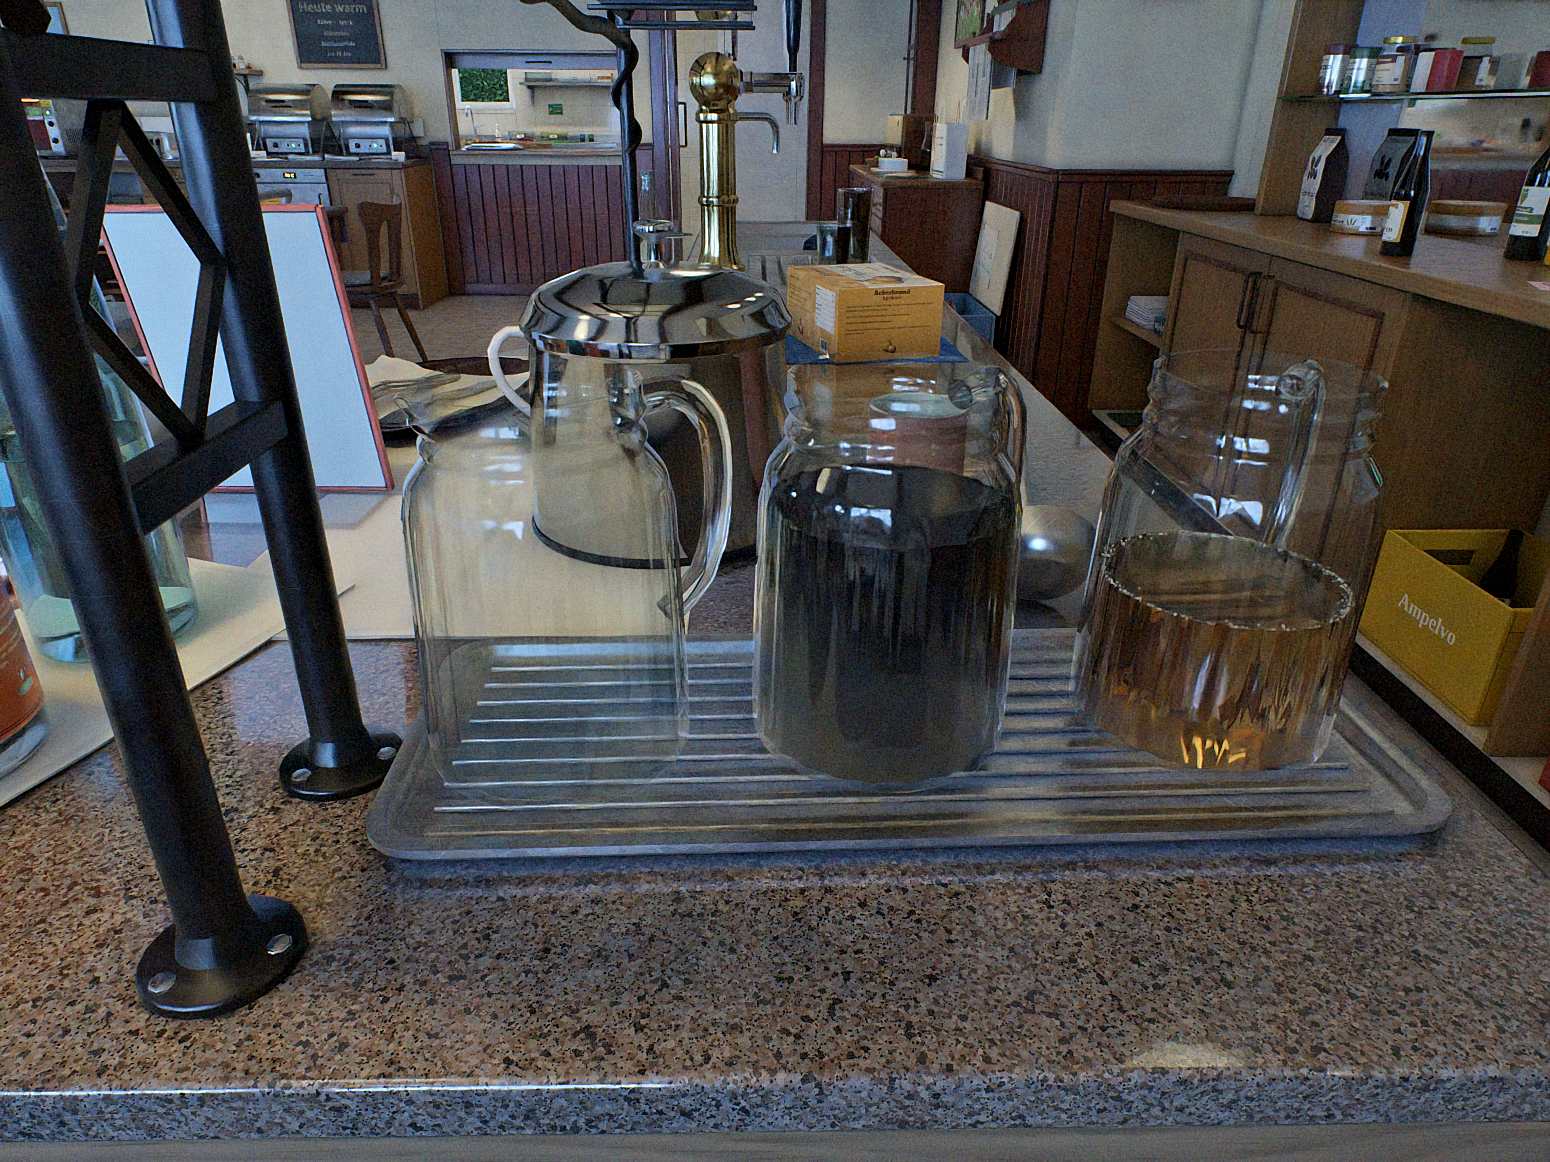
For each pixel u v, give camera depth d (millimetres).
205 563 678
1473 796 1934
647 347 618
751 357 655
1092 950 373
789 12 1707
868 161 5685
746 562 693
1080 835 414
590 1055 330
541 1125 328
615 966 364
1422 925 385
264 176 6239
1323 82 2872
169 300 721
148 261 706
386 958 367
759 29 8573
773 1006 348
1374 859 419
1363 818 424
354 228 6403
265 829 433
